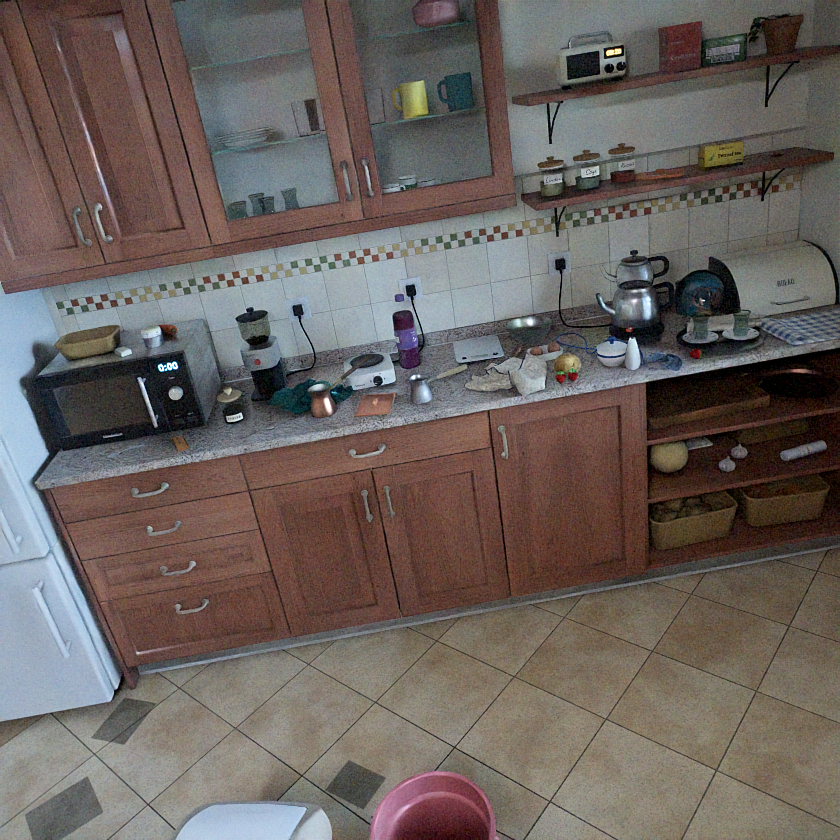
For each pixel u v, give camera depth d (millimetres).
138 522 2387
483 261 2706
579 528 2559
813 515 2757
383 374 2501
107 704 2629
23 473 2262
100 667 2539
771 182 2621
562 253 2711
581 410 2362
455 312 2779
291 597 2569
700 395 2682
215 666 2721
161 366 2314
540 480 2461
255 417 2453
